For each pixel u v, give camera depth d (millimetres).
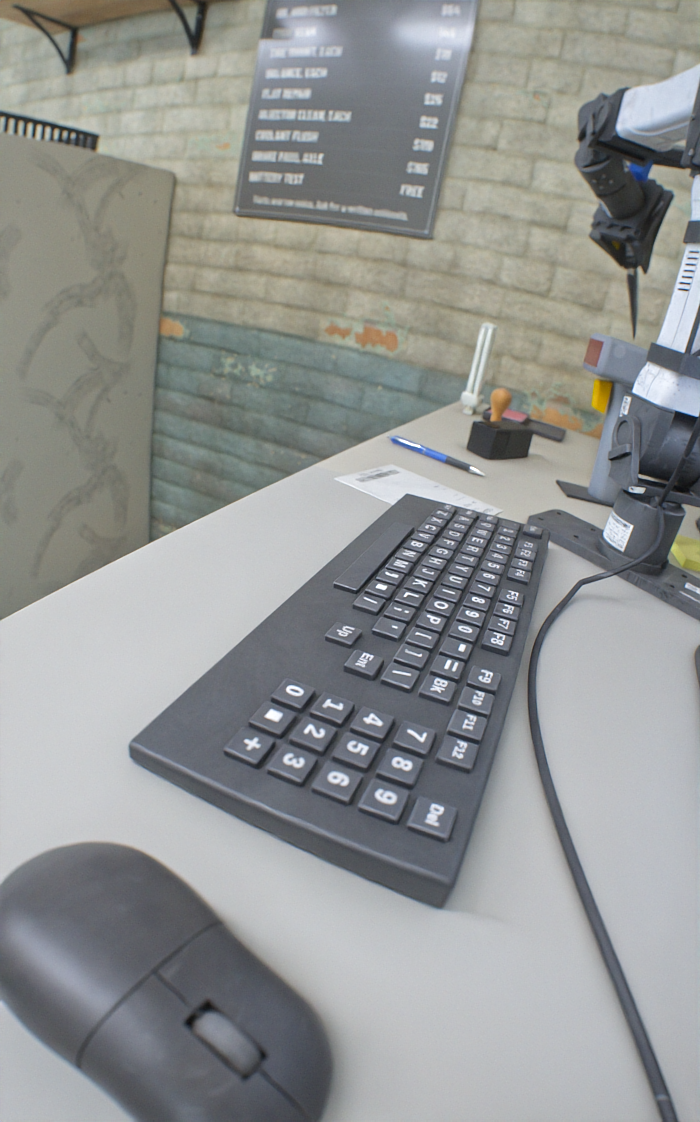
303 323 1264
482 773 224
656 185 623
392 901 186
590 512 622
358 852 186
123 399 1402
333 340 1253
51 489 1285
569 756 268
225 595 343
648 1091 130
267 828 199
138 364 1402
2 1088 107
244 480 1497
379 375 1239
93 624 293
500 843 216
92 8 1036
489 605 346
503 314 1082
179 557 372
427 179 1025
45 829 183
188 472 1565
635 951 176
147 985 115
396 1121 121
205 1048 108
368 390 1264
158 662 278
